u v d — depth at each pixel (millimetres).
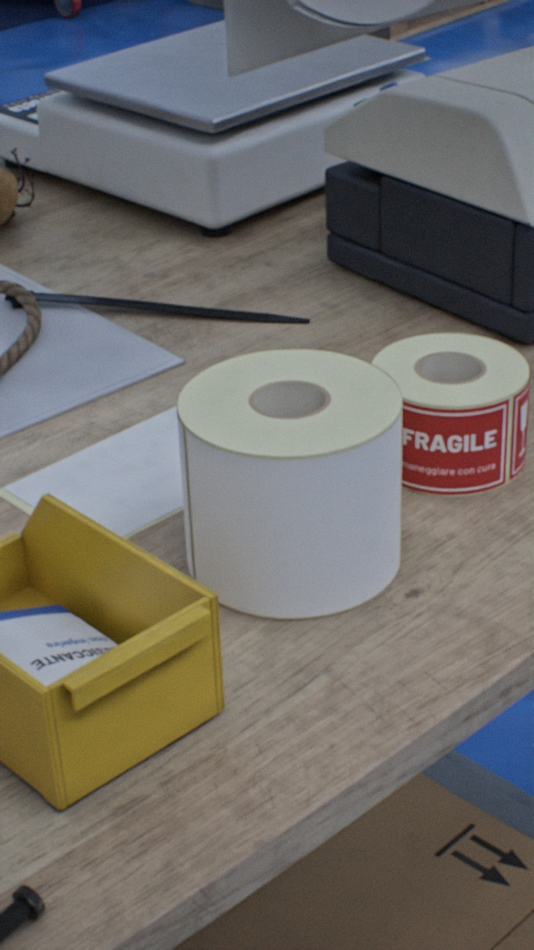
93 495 998
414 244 1205
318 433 849
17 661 787
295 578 867
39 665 781
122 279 1288
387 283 1247
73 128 1412
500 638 861
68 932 685
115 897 703
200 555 893
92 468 1027
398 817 1663
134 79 1394
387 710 812
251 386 897
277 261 1310
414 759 800
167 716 780
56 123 1427
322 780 767
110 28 5371
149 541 954
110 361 1157
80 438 1064
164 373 1142
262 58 992
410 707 813
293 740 794
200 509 874
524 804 1740
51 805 756
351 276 1279
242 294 1255
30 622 824
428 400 961
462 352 1015
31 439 1065
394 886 1576
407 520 966
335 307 1229
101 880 712
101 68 1428
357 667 843
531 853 1609
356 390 889
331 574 870
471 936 1514
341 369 911
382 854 1616
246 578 874
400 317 1211
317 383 897
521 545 938
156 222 1392
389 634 867
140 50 1475
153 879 712
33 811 753
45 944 679
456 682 829
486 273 1157
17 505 992
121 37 5263
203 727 804
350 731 798
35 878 714
